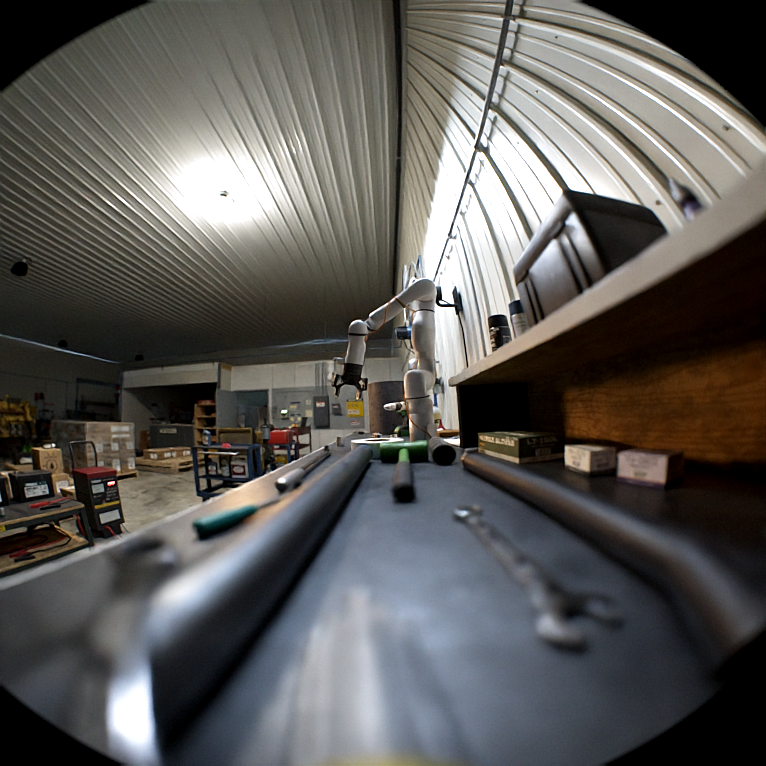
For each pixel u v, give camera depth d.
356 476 0.430
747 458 0.146
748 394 0.155
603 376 0.499
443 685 0.058
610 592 0.092
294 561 0.152
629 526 0.121
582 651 0.056
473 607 0.117
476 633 0.092
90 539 1.162
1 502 0.715
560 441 0.541
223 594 0.088
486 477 0.416
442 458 0.619
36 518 0.816
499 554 0.170
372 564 0.186
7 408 3.202
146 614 0.052
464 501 0.333
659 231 0.213
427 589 0.144
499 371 0.614
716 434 0.211
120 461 3.396
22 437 3.559
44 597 0.060
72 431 2.862
